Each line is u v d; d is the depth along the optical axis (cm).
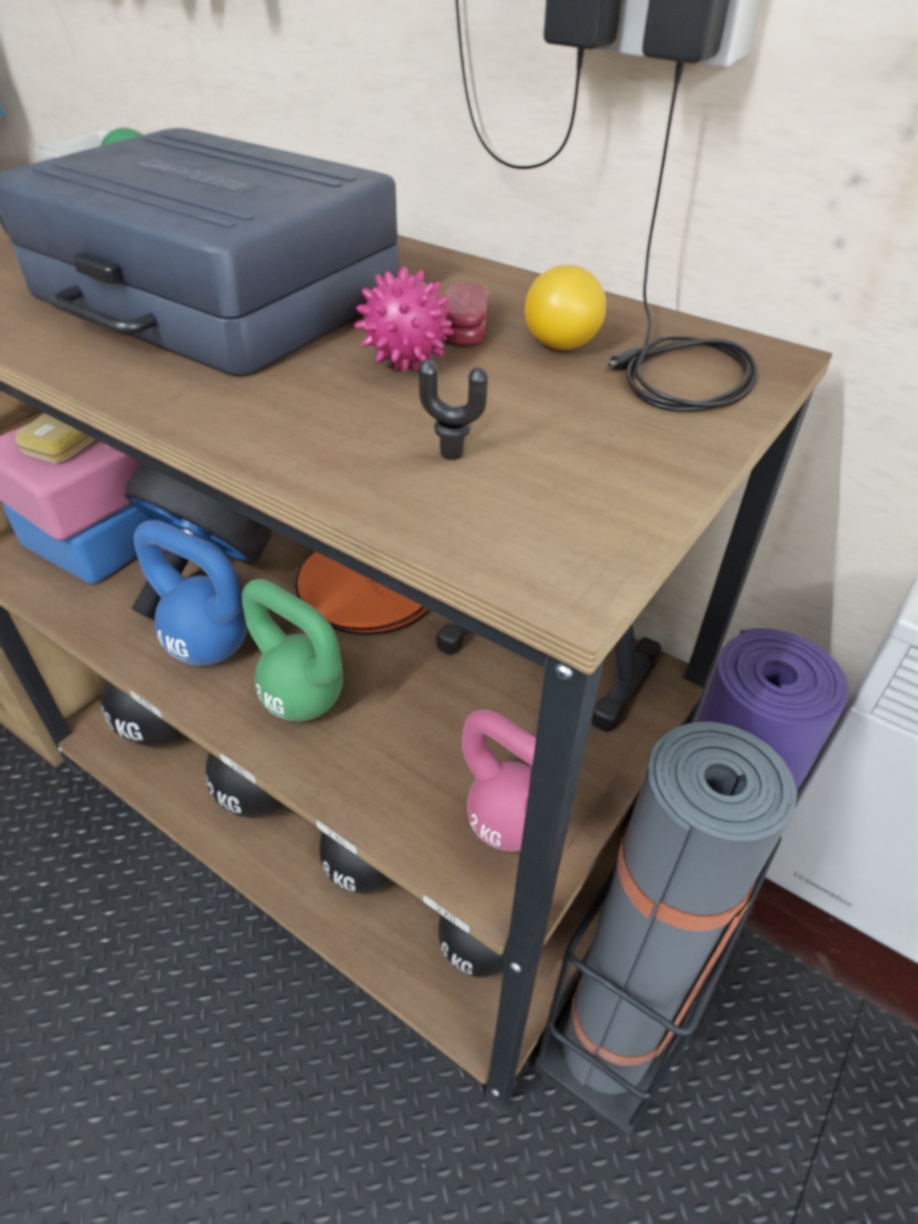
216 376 59.8
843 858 87.5
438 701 87.4
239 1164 95.7
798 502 77.5
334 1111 99.8
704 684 89.2
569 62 67.1
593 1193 94.1
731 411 56.9
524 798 70.4
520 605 42.1
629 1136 98.3
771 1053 105.2
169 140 71.1
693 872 60.4
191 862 124.0
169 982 110.9
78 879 121.7
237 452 52.4
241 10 82.9
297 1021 107.4
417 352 57.4
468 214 80.8
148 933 115.8
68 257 62.6
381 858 73.8
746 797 58.7
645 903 65.8
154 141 70.4
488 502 48.7
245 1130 98.3
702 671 88.1
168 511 89.1
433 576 43.9
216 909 118.6
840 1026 107.7
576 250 76.2
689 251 70.1
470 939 96.5
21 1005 108.5
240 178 63.3
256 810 112.9
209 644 86.0
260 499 49.9
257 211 57.7
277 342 60.3
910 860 81.9
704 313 72.4
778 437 67.6
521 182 75.6
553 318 59.5
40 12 100.2
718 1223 92.1
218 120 93.1
